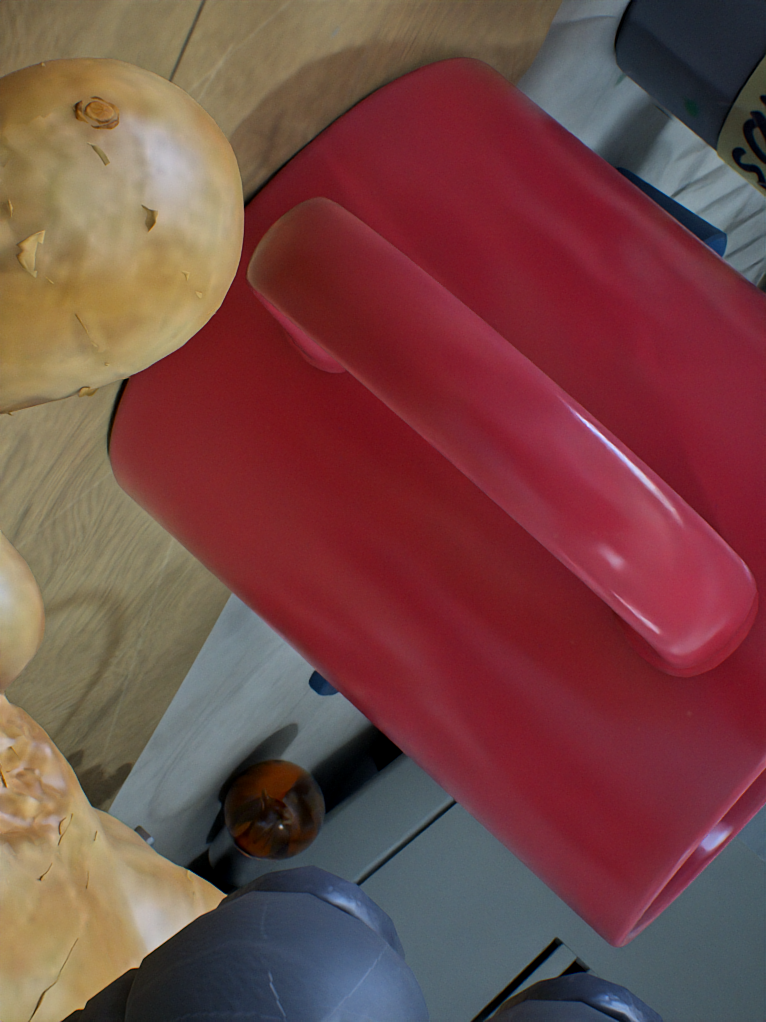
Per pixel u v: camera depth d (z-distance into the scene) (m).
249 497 0.322
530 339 0.309
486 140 0.324
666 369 0.309
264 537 0.324
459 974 0.596
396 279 0.273
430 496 0.308
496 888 0.620
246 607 0.467
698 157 0.496
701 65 0.386
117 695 0.435
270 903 0.107
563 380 0.307
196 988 0.103
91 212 0.199
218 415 0.320
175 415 0.324
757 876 0.662
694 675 0.298
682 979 0.625
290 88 0.304
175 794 0.530
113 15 0.255
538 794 0.313
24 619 0.226
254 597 0.336
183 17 0.268
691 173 0.501
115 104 0.201
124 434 0.333
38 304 0.200
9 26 0.240
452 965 0.597
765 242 0.610
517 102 0.337
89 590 0.382
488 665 0.309
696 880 0.652
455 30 0.335
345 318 0.273
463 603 0.309
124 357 0.206
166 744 0.493
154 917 0.214
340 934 0.105
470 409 0.267
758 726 0.295
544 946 0.614
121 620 0.406
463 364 0.268
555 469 0.265
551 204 0.320
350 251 0.277
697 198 0.521
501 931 0.611
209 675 0.482
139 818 0.520
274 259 0.283
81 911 0.205
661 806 0.302
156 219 0.200
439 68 0.332
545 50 0.375
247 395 0.317
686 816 0.300
